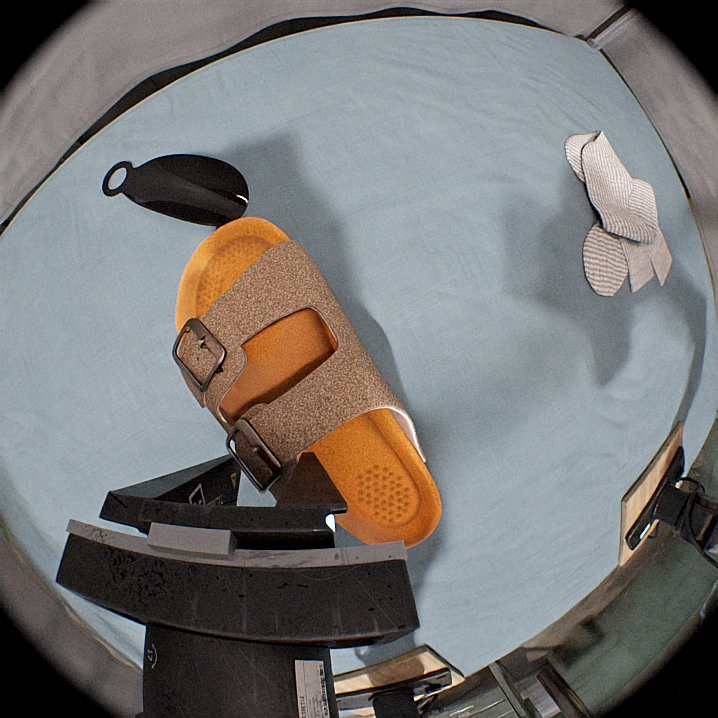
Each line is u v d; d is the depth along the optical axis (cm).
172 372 20.2
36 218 16.6
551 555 27.1
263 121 19.8
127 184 18.0
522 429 24.6
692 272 29.6
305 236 21.0
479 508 24.6
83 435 19.1
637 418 27.8
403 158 21.6
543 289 24.1
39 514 18.0
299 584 5.4
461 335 23.1
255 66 19.0
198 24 13.2
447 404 23.3
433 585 24.7
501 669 118.9
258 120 19.7
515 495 25.2
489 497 24.7
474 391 23.6
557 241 24.1
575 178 24.2
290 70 19.5
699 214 29.1
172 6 9.5
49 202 16.8
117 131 17.5
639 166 26.3
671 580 123.3
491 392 23.9
